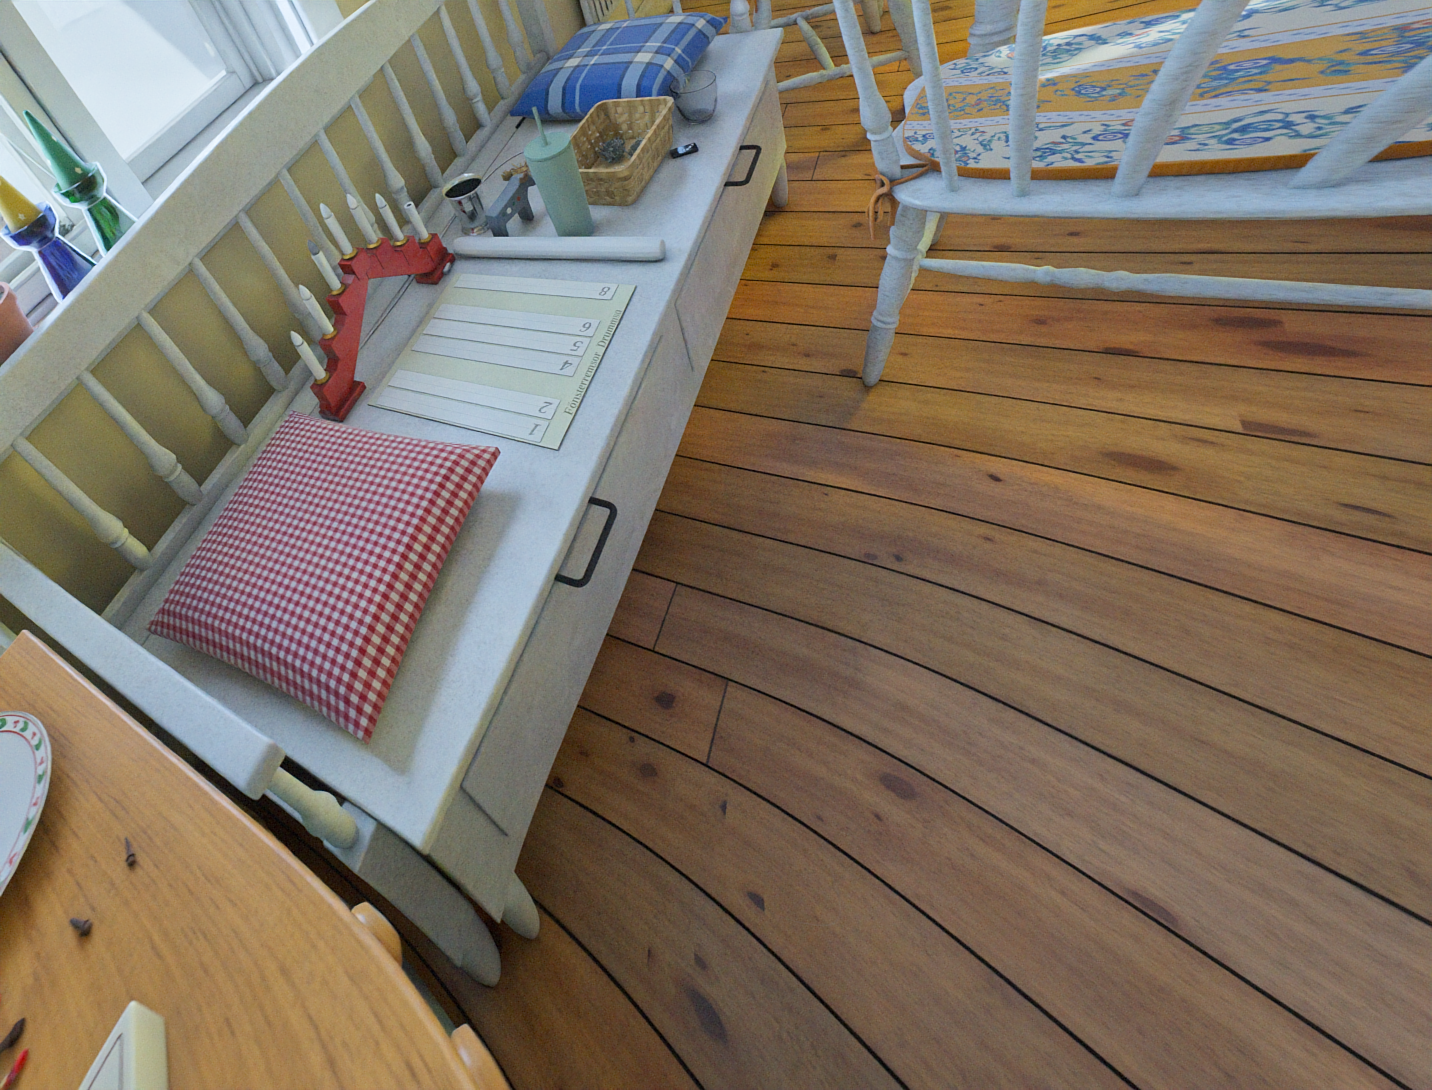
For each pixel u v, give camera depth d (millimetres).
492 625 858
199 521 1197
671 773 1052
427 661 858
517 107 1687
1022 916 913
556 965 975
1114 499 1123
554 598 946
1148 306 1313
